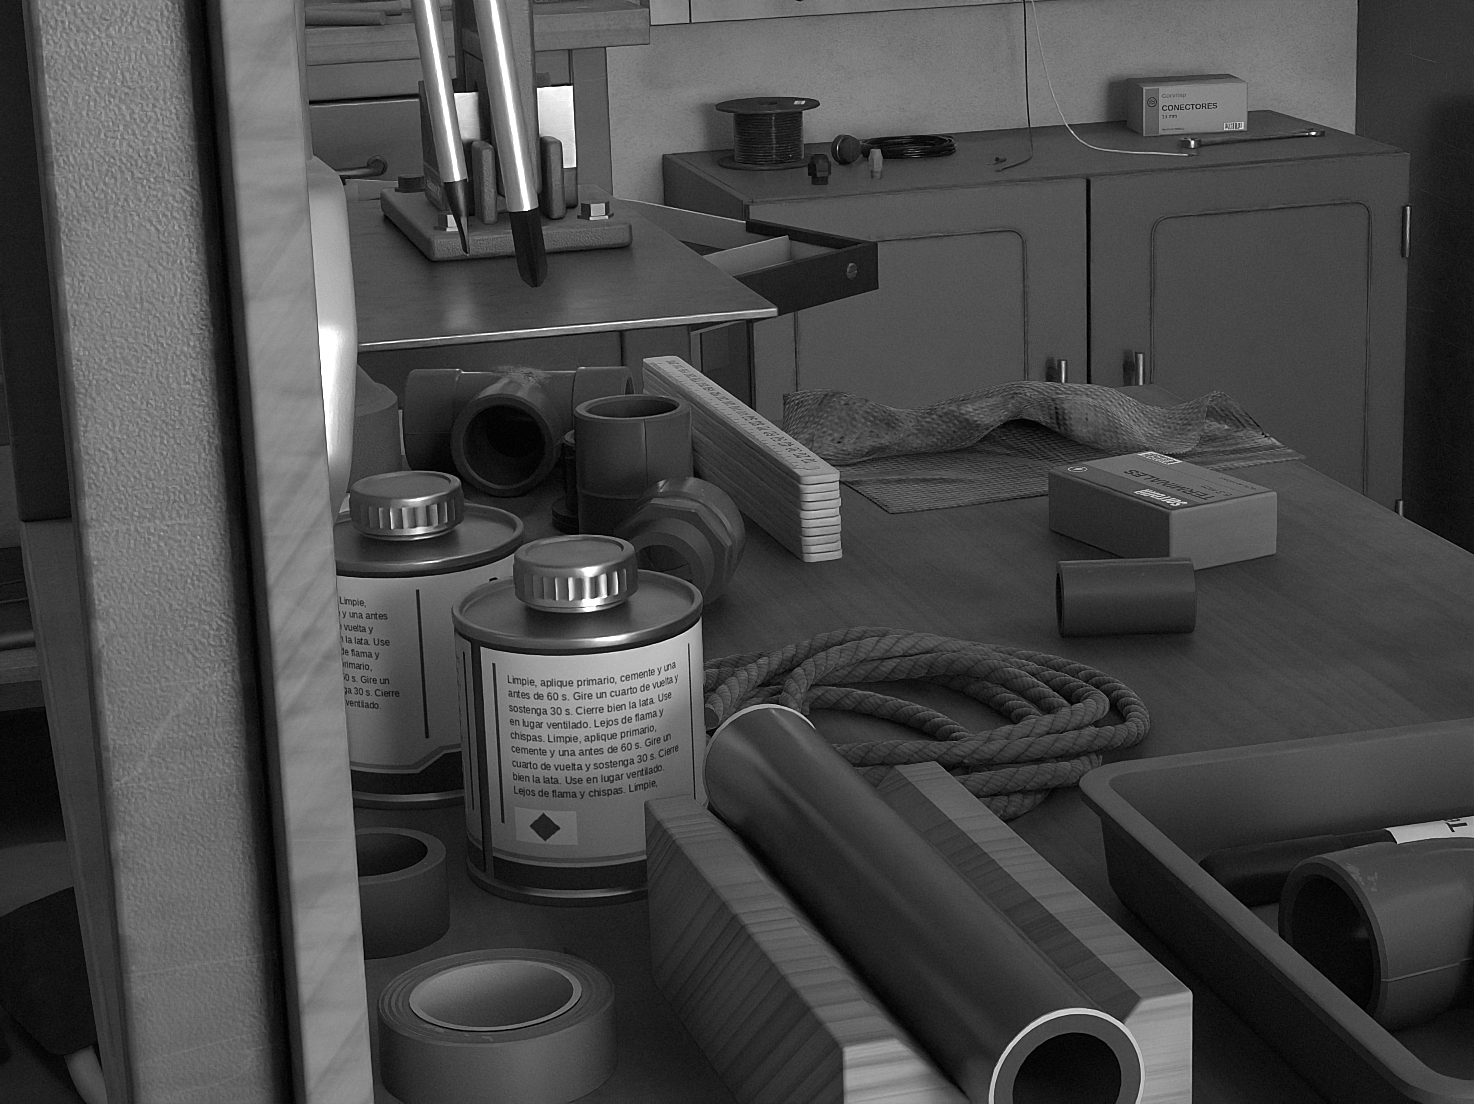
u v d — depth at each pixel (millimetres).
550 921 849
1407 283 3913
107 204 551
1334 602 1111
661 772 857
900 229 3464
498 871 866
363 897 823
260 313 543
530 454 1316
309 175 714
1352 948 770
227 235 557
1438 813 875
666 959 790
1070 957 697
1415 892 736
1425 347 3883
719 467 1285
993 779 903
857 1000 671
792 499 1189
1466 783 876
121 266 555
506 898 866
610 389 1309
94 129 547
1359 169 3590
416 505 931
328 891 574
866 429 1341
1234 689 1021
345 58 3040
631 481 1165
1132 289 3555
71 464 563
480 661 852
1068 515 1201
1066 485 1199
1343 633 1075
